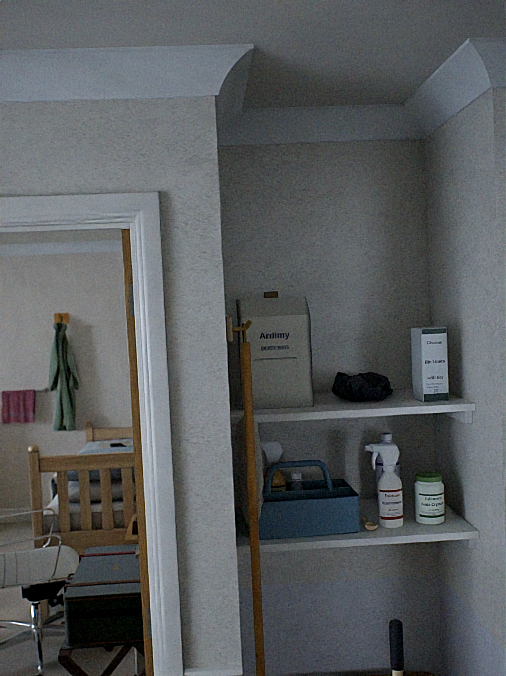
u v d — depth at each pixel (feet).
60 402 19.711
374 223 7.287
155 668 5.724
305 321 6.388
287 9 4.574
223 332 5.530
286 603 7.435
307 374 6.417
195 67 5.283
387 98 6.754
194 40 5.037
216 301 5.515
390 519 6.444
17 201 5.333
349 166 7.242
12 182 5.381
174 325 5.506
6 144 5.365
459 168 6.346
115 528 13.919
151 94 5.376
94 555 10.552
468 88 5.871
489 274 5.795
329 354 7.328
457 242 6.484
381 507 6.467
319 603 7.455
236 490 7.344
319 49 5.336
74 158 5.399
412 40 5.239
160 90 5.369
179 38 4.986
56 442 20.269
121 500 14.227
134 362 5.839
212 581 5.625
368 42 5.237
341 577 7.455
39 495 13.675
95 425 20.308
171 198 5.456
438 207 6.954
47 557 12.593
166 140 5.431
